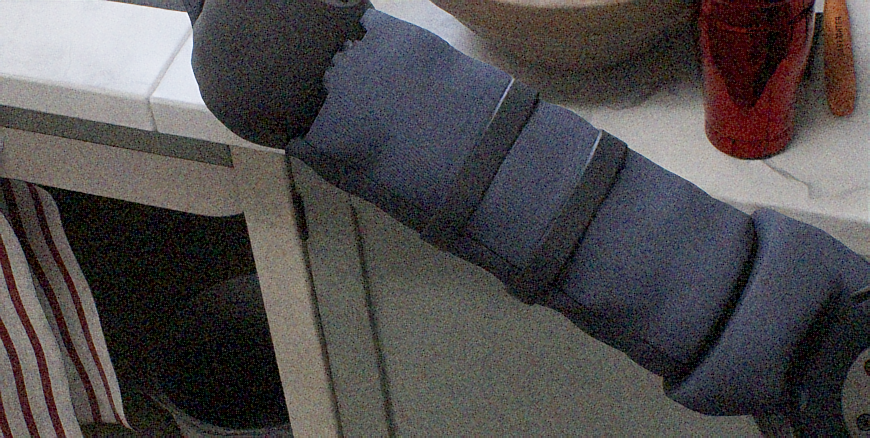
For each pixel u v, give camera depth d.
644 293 0.936
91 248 2.636
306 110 0.949
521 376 1.765
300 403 1.900
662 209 0.939
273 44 0.935
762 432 1.013
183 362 2.271
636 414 1.742
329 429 1.912
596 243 0.935
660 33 1.481
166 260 2.601
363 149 0.944
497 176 0.935
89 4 1.701
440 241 0.964
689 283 0.932
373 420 1.883
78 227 2.243
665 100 1.520
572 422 1.784
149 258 2.608
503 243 0.946
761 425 1.005
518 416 1.808
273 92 0.942
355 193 0.969
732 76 1.397
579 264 0.940
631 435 1.766
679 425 1.731
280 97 0.943
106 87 1.621
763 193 1.438
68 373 2.179
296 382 1.878
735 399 0.941
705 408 0.953
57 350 2.104
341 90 0.938
